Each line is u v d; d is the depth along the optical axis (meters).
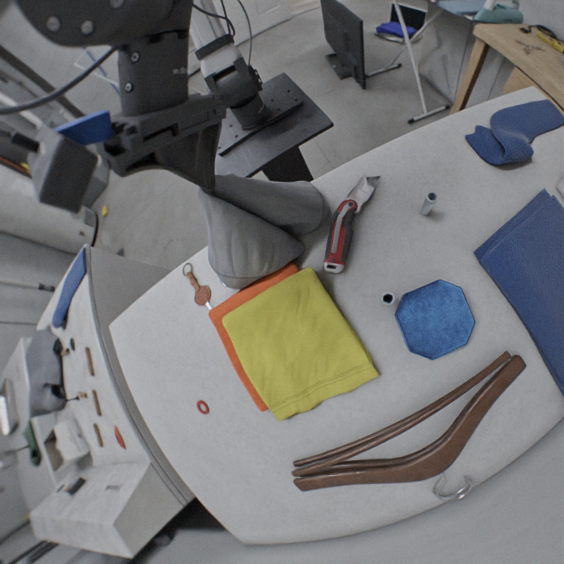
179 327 0.300
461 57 1.190
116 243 1.273
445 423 0.264
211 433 0.249
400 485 0.232
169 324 0.300
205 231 1.292
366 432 0.263
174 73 0.097
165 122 0.105
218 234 0.239
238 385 0.279
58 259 0.909
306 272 0.305
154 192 1.388
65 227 0.882
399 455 0.251
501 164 0.360
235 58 0.250
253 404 0.271
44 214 0.632
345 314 0.311
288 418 0.267
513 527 0.104
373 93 1.581
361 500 0.222
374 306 0.314
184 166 0.163
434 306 0.292
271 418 0.266
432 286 0.298
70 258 1.087
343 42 1.333
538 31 0.574
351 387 0.276
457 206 0.354
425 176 0.368
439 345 0.278
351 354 0.282
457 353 0.294
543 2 0.511
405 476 0.218
